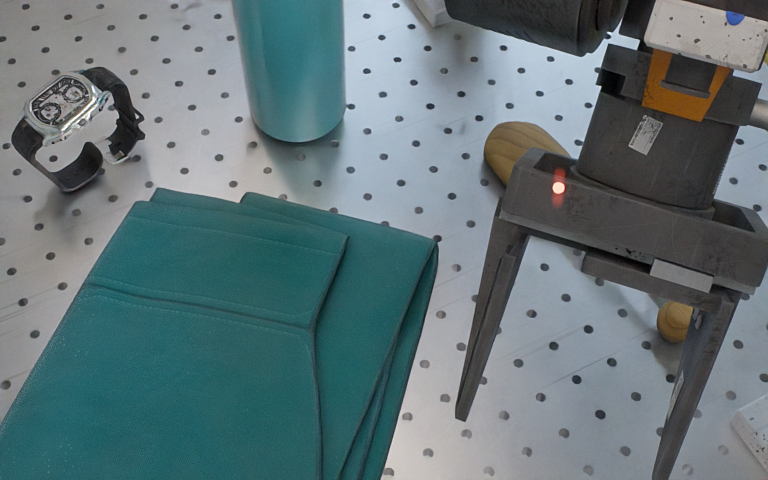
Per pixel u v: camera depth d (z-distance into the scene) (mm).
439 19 720
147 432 528
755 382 575
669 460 370
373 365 562
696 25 298
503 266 370
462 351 584
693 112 349
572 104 688
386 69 704
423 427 558
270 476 514
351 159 660
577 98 691
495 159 642
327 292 587
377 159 660
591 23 371
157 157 660
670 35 300
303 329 564
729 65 299
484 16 387
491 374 576
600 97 379
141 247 599
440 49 715
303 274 583
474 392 384
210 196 617
